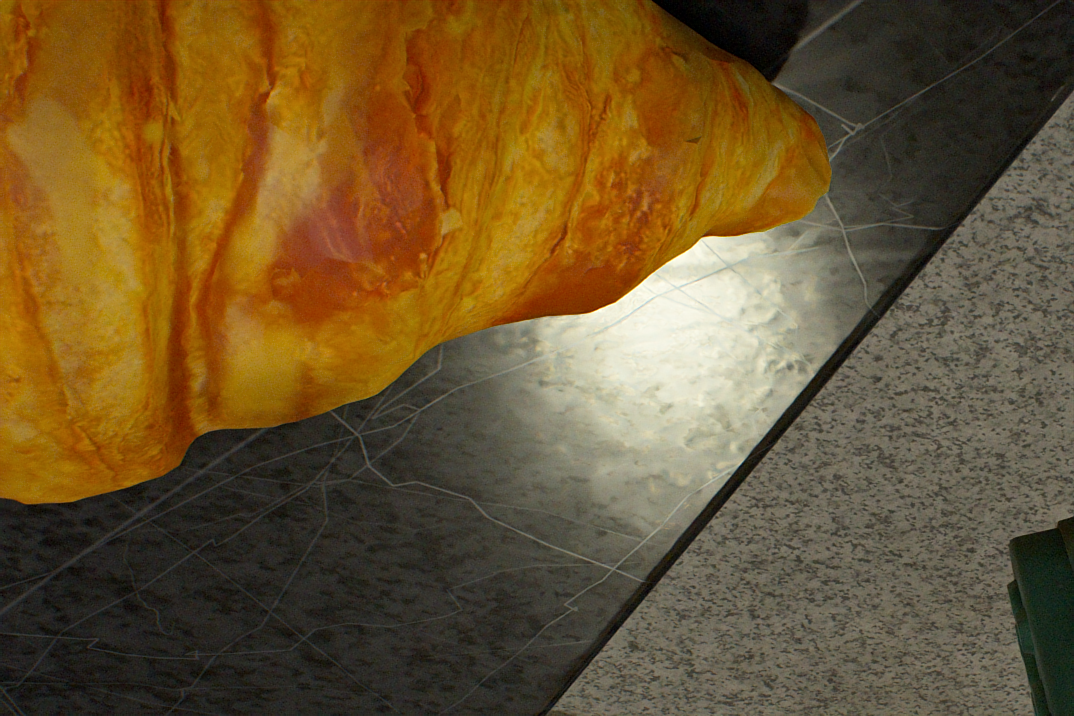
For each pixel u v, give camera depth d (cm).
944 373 67.4
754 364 24.3
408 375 23.5
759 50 20.9
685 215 19.4
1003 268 64.3
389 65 17.4
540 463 24.9
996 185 61.7
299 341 18.4
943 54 21.3
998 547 74.8
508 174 18.2
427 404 23.9
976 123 22.1
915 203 22.8
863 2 20.7
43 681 26.4
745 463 25.6
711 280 23.2
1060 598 12.8
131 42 16.2
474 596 26.6
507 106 17.9
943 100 21.8
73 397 17.4
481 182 17.9
